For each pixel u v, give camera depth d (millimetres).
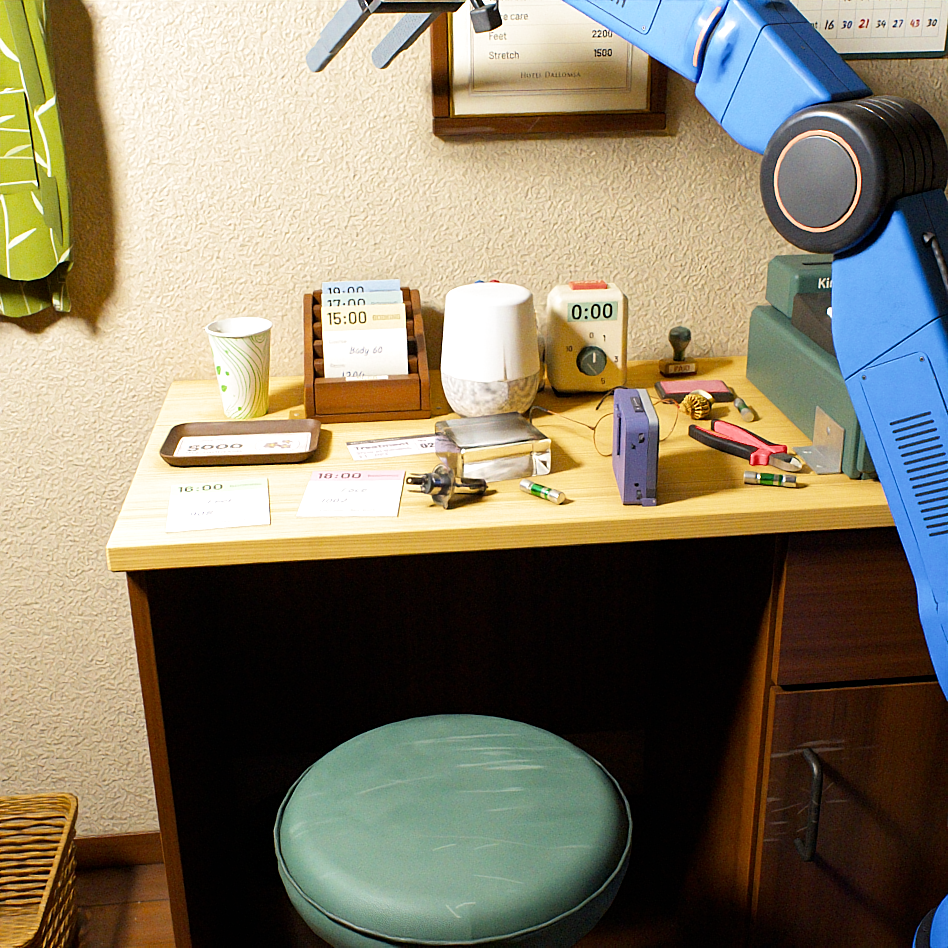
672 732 1784
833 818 1415
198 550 1201
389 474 1345
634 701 1908
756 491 1289
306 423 1473
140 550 1195
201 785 1551
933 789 1415
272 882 1524
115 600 1789
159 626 1300
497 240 1653
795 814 1408
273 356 1680
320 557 1217
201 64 1535
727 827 1529
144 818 1931
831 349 1379
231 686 1827
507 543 1232
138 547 1194
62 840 1699
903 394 1026
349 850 1152
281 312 1659
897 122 1004
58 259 1538
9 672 1815
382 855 1143
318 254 1636
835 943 1485
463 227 1642
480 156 1610
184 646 1469
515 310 1448
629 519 1237
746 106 1066
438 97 1562
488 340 1449
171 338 1657
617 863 1171
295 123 1572
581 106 1589
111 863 1948
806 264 1516
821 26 1589
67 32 1506
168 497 1299
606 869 1154
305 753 1917
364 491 1301
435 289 1669
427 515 1245
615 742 1968
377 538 1216
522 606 1827
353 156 1594
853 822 1421
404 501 1279
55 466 1706
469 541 1227
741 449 1372
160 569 1208
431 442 1436
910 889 1466
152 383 1677
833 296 1052
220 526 1224
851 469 1309
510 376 1465
